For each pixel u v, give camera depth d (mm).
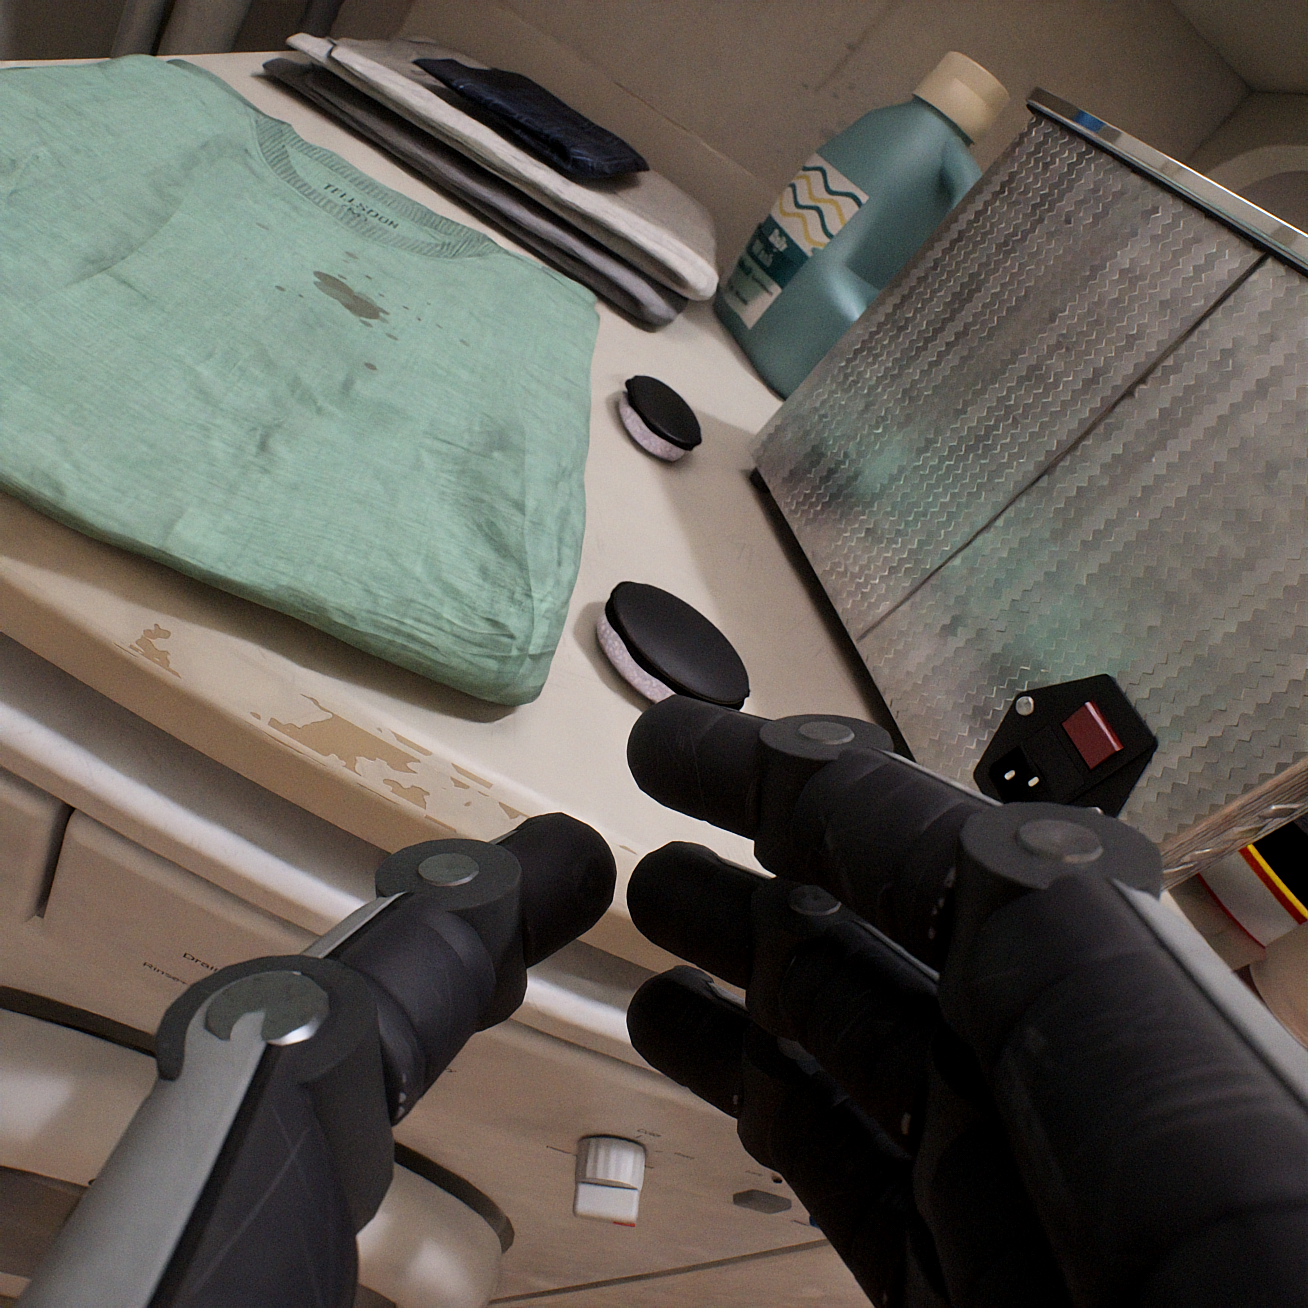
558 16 675
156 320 217
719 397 495
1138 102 650
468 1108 265
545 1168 313
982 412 312
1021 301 308
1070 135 303
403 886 96
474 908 92
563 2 668
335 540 189
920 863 68
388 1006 75
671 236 535
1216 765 211
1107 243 281
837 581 352
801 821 84
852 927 89
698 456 411
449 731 199
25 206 208
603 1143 261
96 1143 260
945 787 76
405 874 99
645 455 376
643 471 363
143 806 189
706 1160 272
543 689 229
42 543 168
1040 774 253
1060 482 277
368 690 193
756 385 558
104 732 195
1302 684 198
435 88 527
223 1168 50
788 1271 381
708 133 719
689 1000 109
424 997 79
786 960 90
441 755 193
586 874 110
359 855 216
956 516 311
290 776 187
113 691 180
